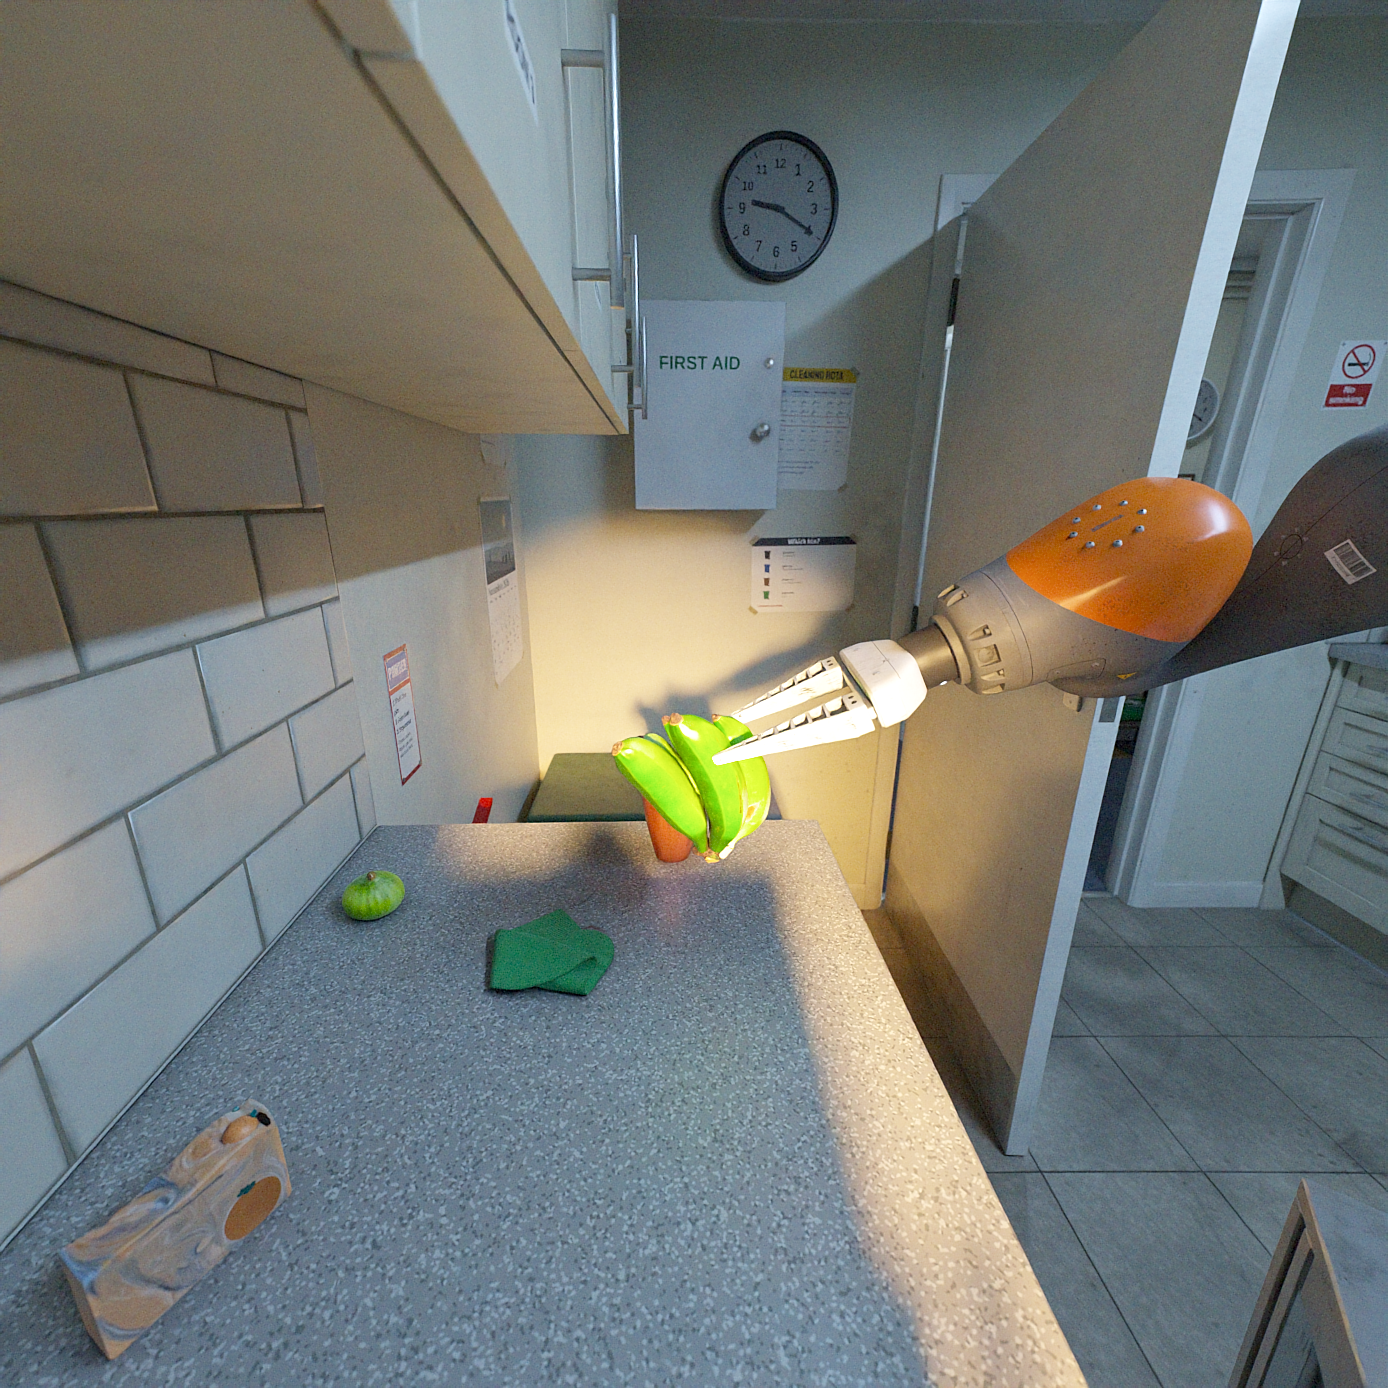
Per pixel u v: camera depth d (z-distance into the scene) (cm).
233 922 57.6
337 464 76.7
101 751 44.5
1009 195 135.6
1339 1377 37.4
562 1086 48.0
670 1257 37.5
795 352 163.4
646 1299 35.6
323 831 72.4
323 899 69.9
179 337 51.8
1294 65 149.6
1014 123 150.7
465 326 46.6
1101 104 106.7
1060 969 120.8
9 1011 38.6
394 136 22.3
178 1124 45.5
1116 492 48.1
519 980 56.7
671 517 174.8
